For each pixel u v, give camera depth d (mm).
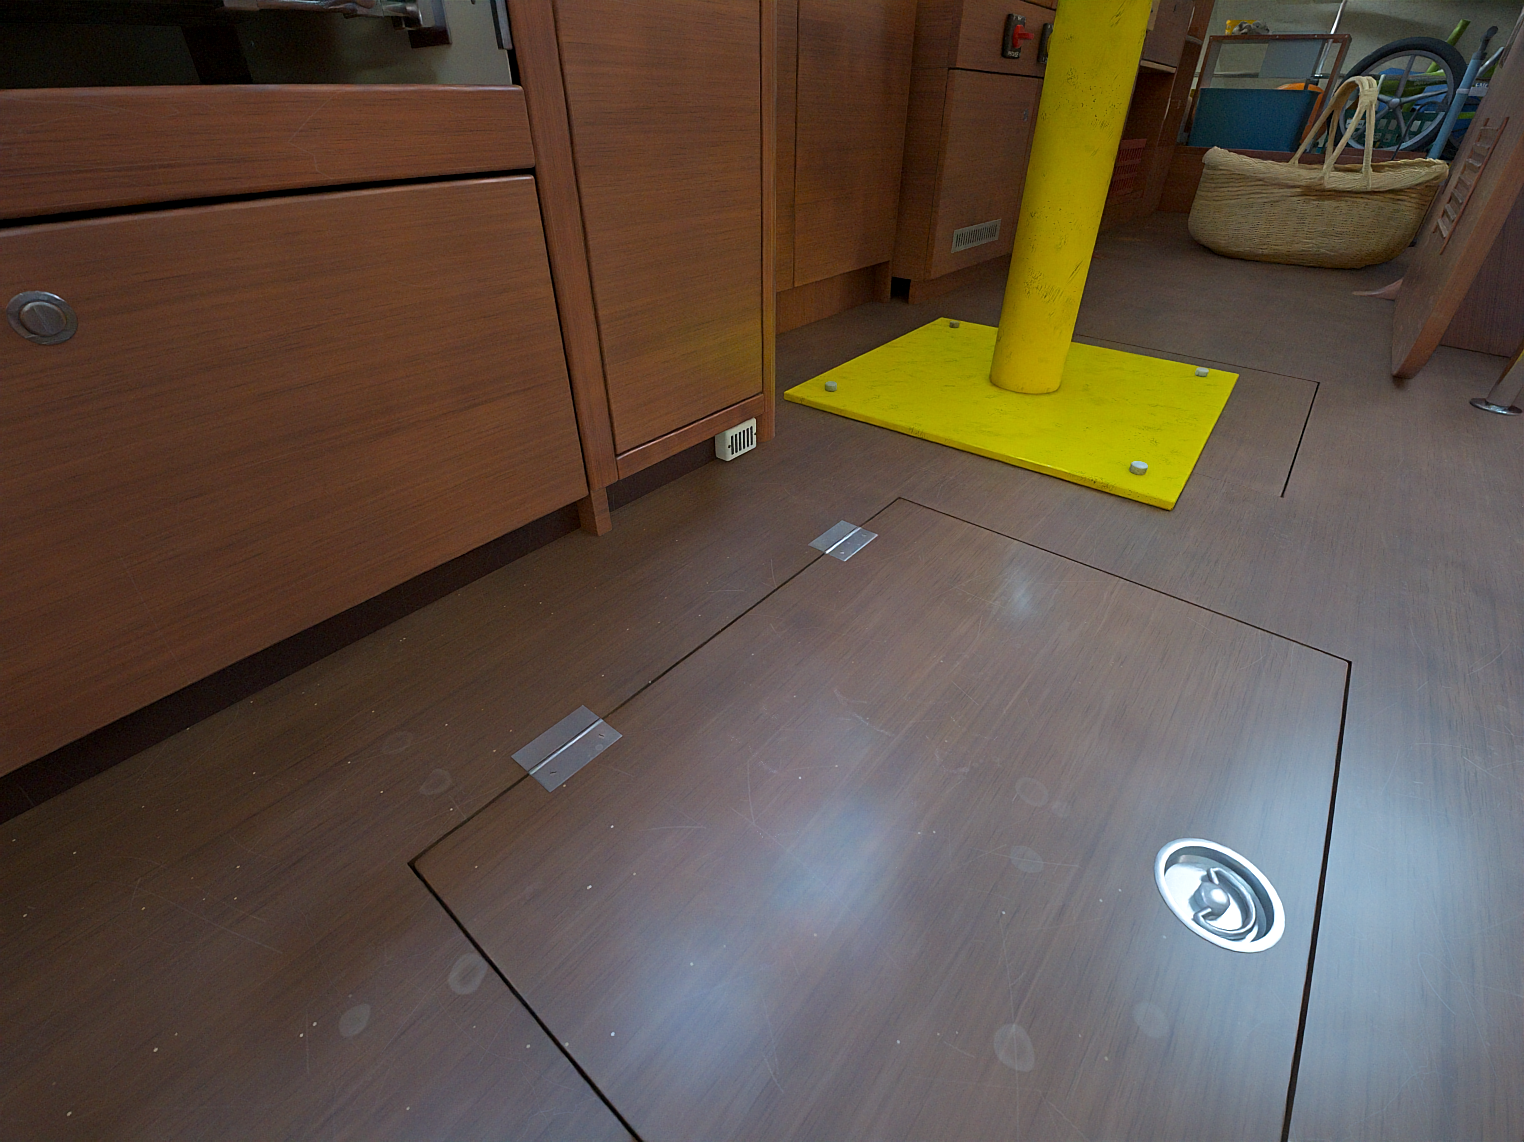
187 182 334
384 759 438
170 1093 284
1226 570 619
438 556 530
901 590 593
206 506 395
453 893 363
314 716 468
